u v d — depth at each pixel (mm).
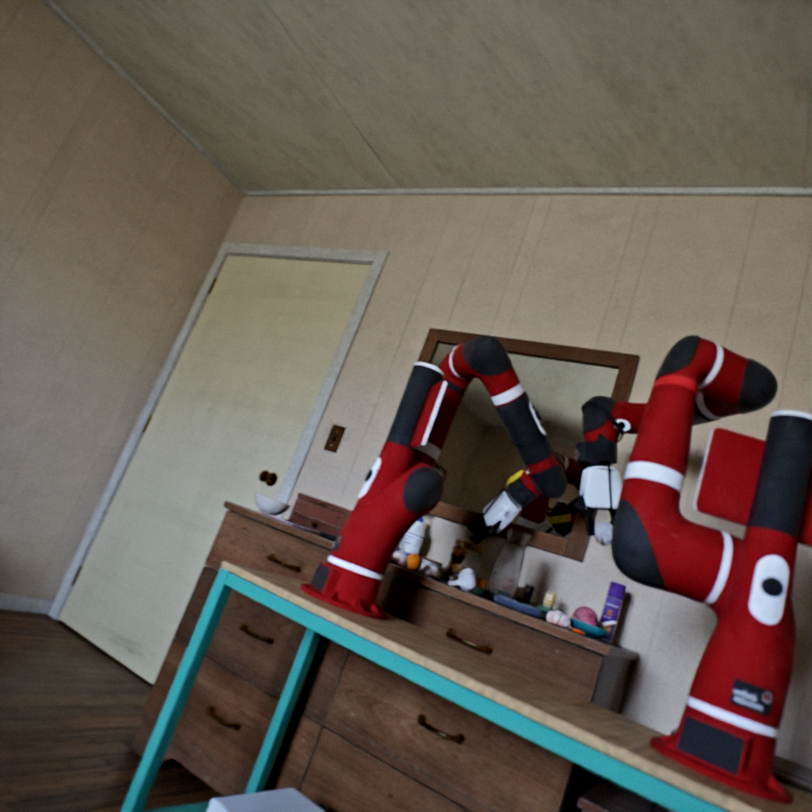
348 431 2570
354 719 1614
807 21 1555
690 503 1879
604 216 2410
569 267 2393
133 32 2540
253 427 2824
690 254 2188
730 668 956
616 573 1898
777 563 998
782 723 1572
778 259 2039
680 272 2179
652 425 1191
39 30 2508
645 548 1090
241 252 3338
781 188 2108
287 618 1822
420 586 1676
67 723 1923
